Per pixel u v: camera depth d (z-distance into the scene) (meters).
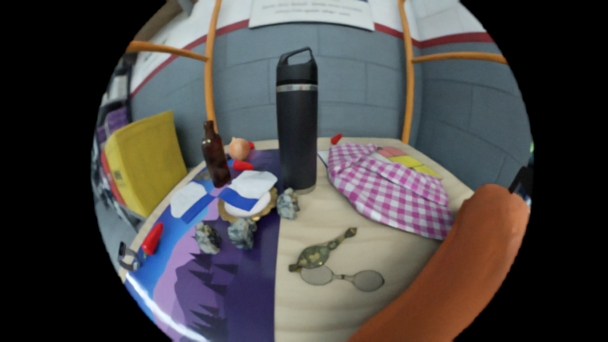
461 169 0.366
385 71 0.505
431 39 0.292
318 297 0.103
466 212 0.101
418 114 0.615
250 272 0.125
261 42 0.406
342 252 0.158
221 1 0.173
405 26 0.303
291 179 0.252
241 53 0.417
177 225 0.160
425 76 0.477
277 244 0.168
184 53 0.195
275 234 0.184
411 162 0.393
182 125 0.522
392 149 0.503
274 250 0.159
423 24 0.267
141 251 0.067
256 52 0.429
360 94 0.564
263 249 0.159
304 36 0.414
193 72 0.400
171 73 0.349
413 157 0.440
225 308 0.071
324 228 0.197
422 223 0.175
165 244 0.113
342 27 0.391
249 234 0.154
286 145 0.223
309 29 0.395
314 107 0.206
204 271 0.106
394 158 0.421
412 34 0.365
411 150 0.512
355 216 0.216
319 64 0.489
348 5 0.303
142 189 0.229
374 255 0.147
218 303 0.074
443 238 0.133
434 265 0.072
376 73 0.512
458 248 0.058
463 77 0.232
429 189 0.240
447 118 0.417
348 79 0.528
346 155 0.391
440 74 0.365
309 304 0.095
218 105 0.520
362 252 0.154
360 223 0.201
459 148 0.371
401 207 0.219
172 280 0.068
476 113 0.232
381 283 0.108
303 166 0.240
